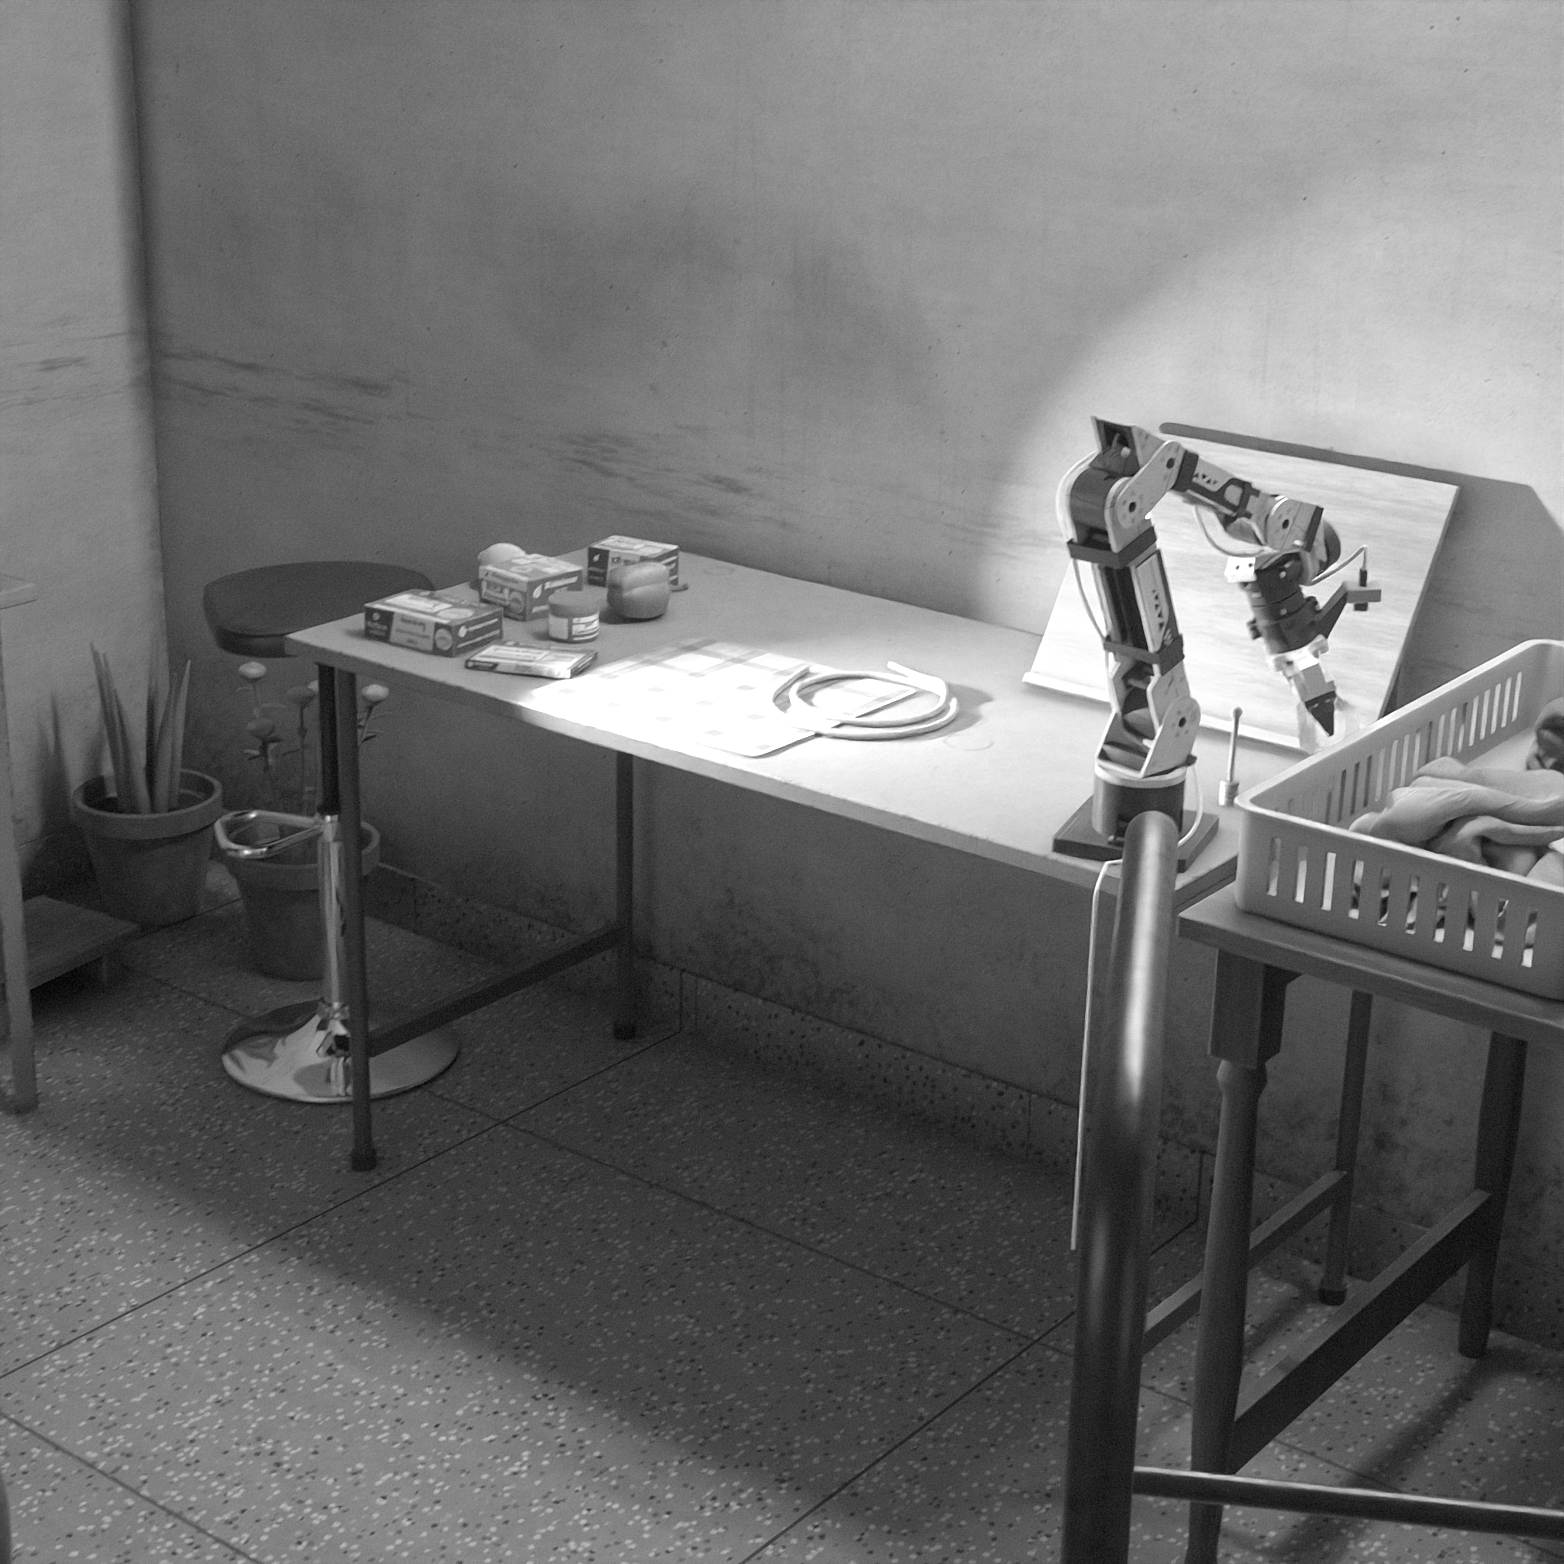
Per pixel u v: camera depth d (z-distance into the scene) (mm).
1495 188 3020
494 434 4078
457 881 4388
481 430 4093
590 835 4170
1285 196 3180
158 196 4412
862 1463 3086
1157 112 3255
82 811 4393
